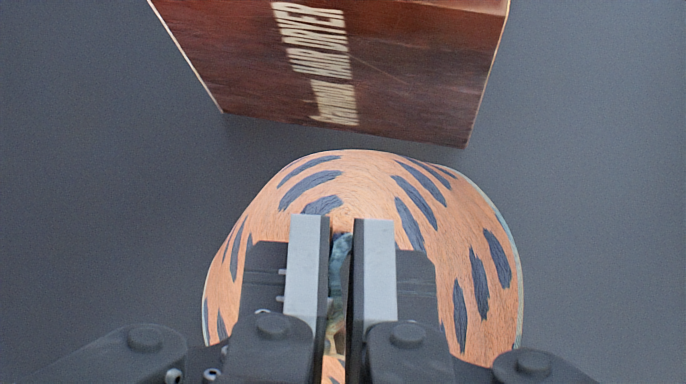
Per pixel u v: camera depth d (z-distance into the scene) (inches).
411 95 24.28
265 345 10.60
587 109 29.04
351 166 15.32
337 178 14.61
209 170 29.10
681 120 28.94
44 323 28.72
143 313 28.69
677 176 28.77
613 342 28.30
